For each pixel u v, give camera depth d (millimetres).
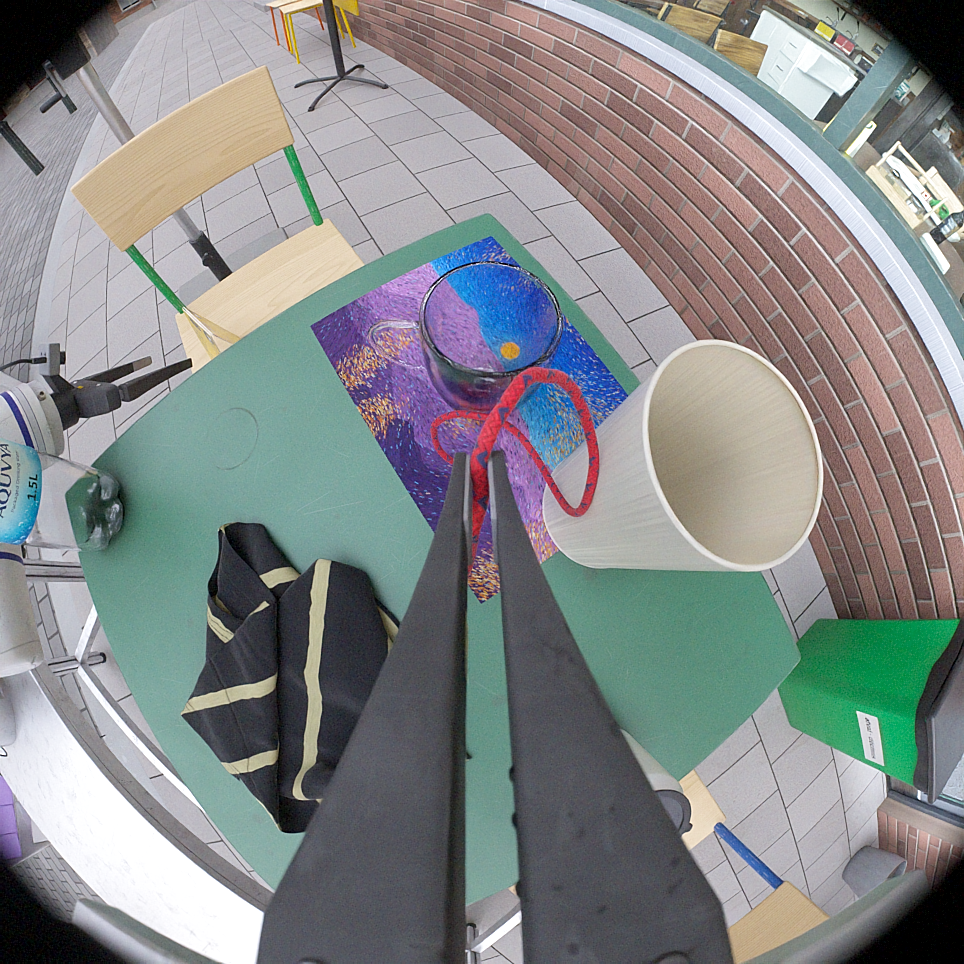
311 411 316
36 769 297
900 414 604
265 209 1247
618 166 1018
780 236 694
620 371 337
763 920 246
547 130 1161
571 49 770
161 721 252
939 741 347
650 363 1171
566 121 1050
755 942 218
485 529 304
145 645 266
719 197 783
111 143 1459
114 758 374
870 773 898
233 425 310
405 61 1526
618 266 1246
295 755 256
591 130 994
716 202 803
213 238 1213
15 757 290
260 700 246
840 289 620
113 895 253
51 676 384
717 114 601
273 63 1622
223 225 1228
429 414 320
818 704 776
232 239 1211
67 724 341
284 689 263
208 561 287
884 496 729
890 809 781
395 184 1286
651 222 1068
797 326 801
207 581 283
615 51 669
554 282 354
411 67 1532
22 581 237
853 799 874
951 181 1474
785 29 1033
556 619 61
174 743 249
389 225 1236
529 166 1343
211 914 287
